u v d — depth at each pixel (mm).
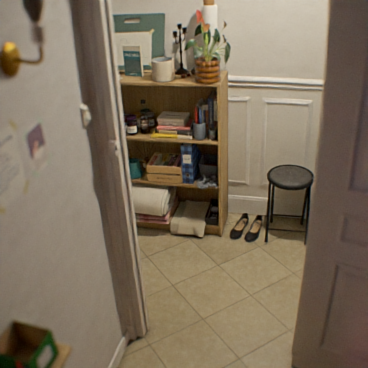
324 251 1712
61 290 1572
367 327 1780
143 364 2178
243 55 2757
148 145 3179
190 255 2924
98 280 1894
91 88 1658
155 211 2973
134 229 2025
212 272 2767
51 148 1435
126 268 2103
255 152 3072
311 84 2732
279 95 2830
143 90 2976
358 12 1255
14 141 1229
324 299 1820
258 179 3171
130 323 2279
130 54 2712
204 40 2583
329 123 1467
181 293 2617
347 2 1257
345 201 1570
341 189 1556
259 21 2627
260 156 3078
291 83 2761
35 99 1315
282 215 3103
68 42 1472
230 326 2374
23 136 1270
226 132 2917
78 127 1608
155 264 2860
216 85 2549
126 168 1868
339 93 1402
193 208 3219
